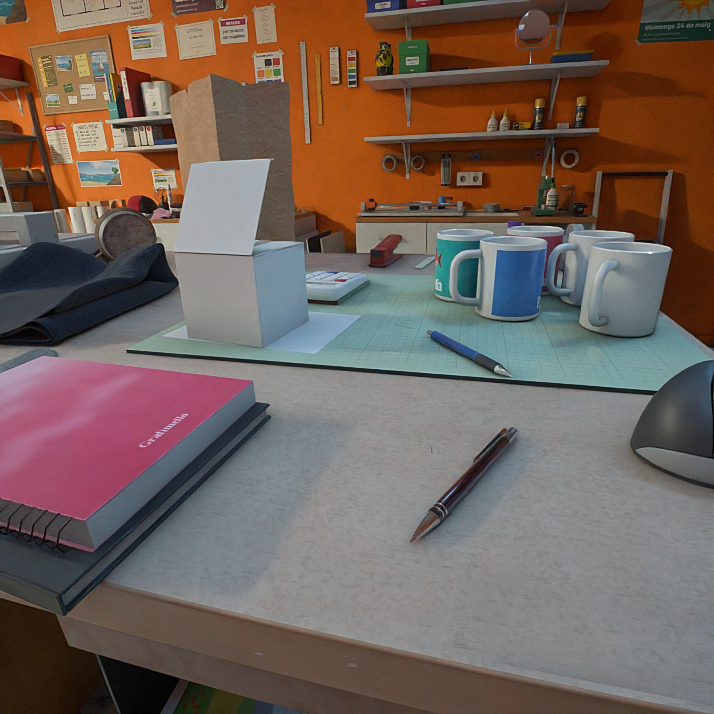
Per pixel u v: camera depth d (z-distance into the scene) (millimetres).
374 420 360
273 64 3073
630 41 2554
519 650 183
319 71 3014
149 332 585
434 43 2799
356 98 3025
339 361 464
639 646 182
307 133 3178
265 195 906
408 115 2946
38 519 217
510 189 2997
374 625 195
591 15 2555
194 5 3055
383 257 942
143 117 3130
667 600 201
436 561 227
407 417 363
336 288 655
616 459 303
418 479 289
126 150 3253
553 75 2619
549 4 2448
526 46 2687
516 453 313
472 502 267
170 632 218
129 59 3301
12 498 229
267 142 870
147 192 3661
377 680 193
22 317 622
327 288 655
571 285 623
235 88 814
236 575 222
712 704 160
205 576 221
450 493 261
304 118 3147
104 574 221
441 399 391
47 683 817
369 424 355
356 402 390
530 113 2810
